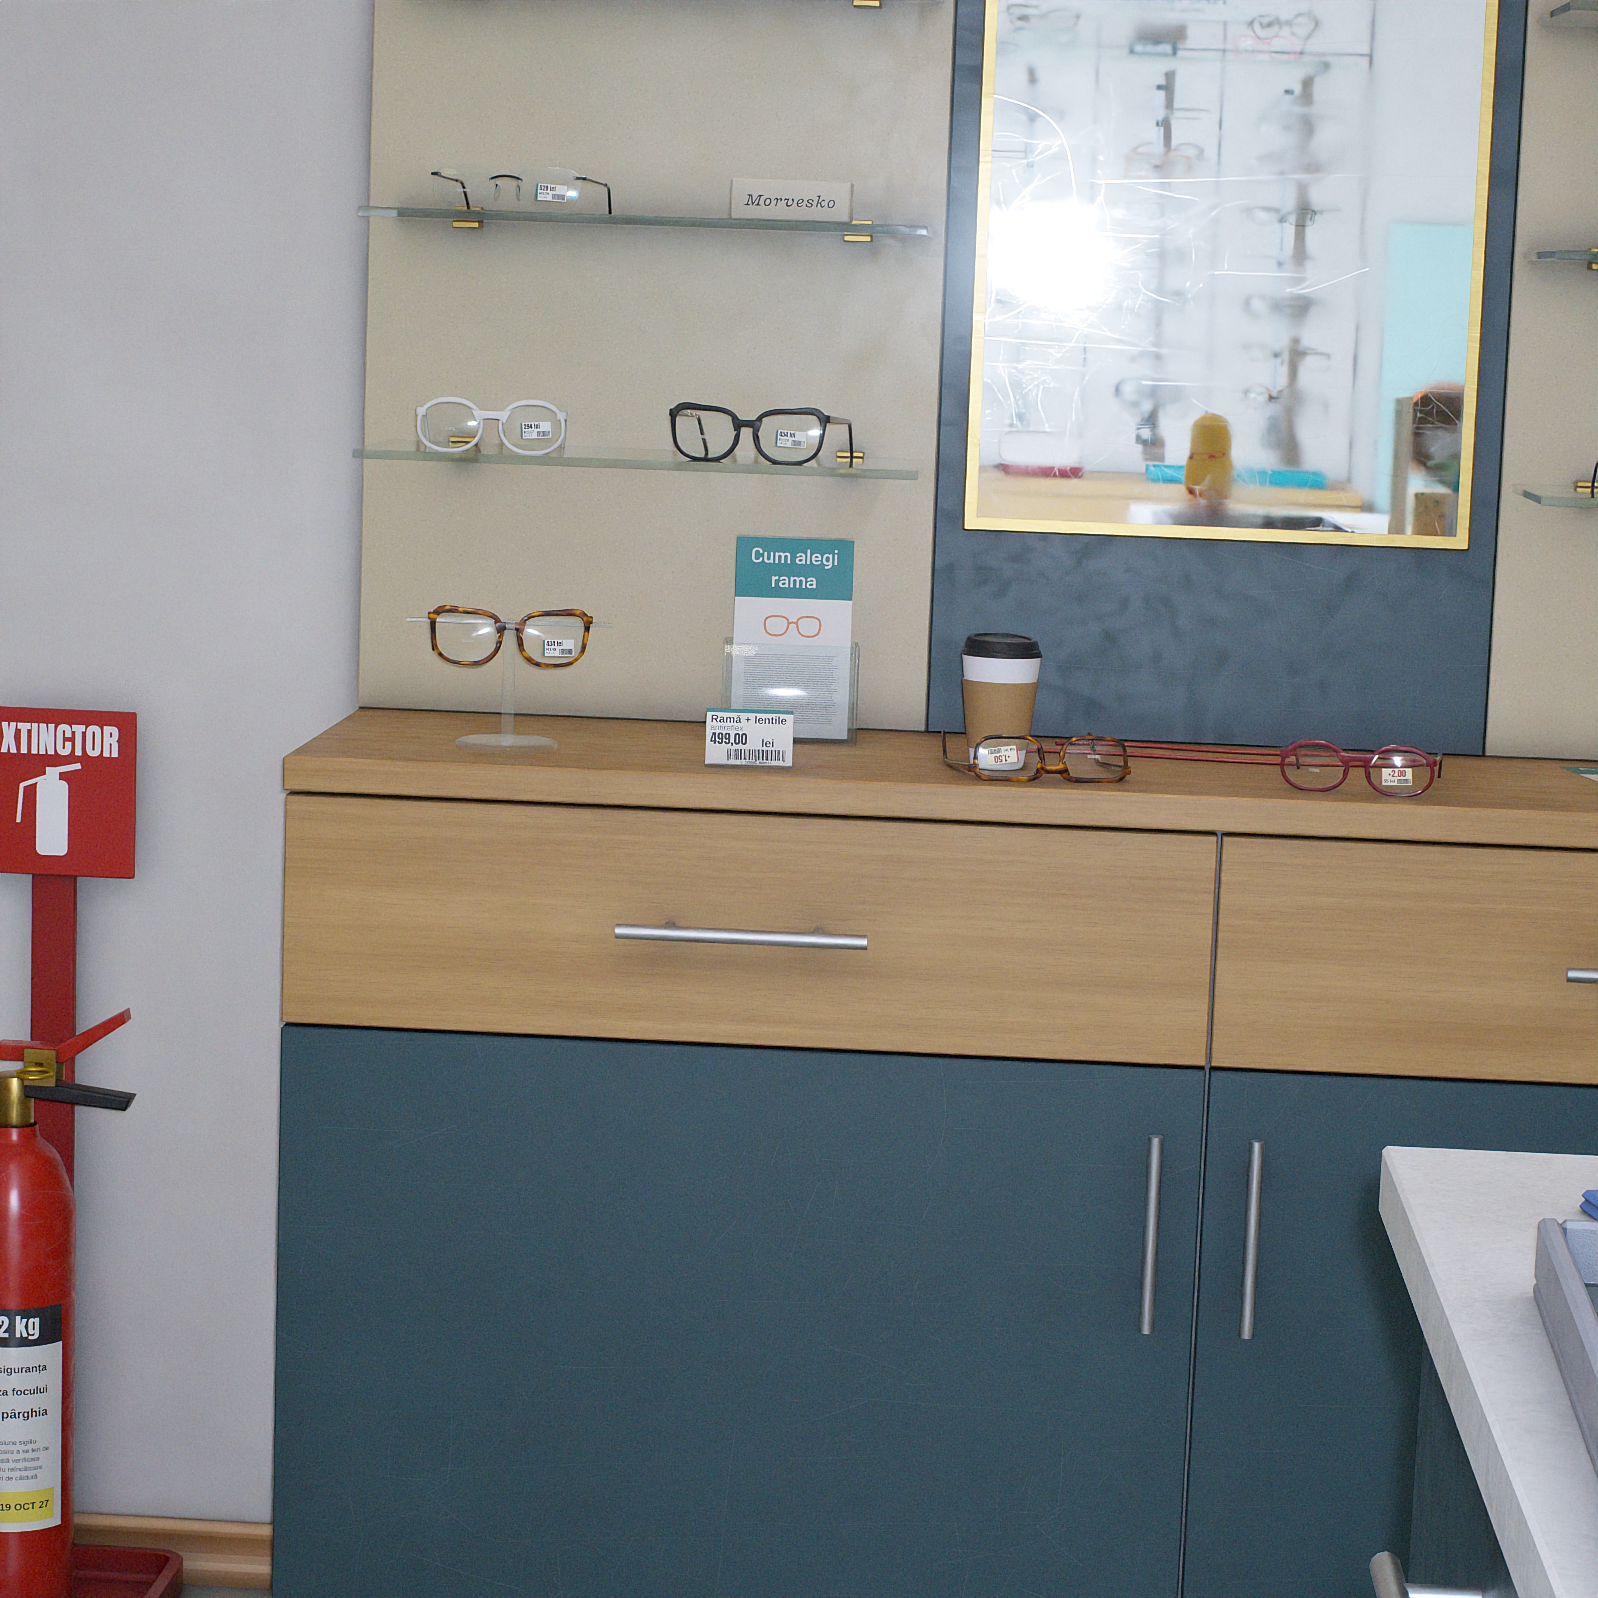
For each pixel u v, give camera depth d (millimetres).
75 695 3522
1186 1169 3149
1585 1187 1611
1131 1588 3198
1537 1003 3113
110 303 3474
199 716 3518
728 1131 3168
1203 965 3126
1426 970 3115
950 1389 3185
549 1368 3204
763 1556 3213
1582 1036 3115
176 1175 3576
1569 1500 1191
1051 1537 3196
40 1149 3400
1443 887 3106
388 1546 3232
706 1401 3199
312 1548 3237
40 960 3524
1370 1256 3149
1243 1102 3139
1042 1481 3190
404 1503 3227
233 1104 3563
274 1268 3581
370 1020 3174
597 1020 3163
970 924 3133
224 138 3448
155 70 3444
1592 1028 3113
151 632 3510
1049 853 3122
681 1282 3187
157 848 3536
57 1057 3390
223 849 3533
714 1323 3190
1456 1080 3133
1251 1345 3165
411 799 3150
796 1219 3174
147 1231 3584
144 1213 3582
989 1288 3172
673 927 3114
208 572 3500
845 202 3242
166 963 3550
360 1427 3220
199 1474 3612
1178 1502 3186
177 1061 3561
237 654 3508
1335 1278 3153
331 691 3507
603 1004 3161
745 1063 3160
